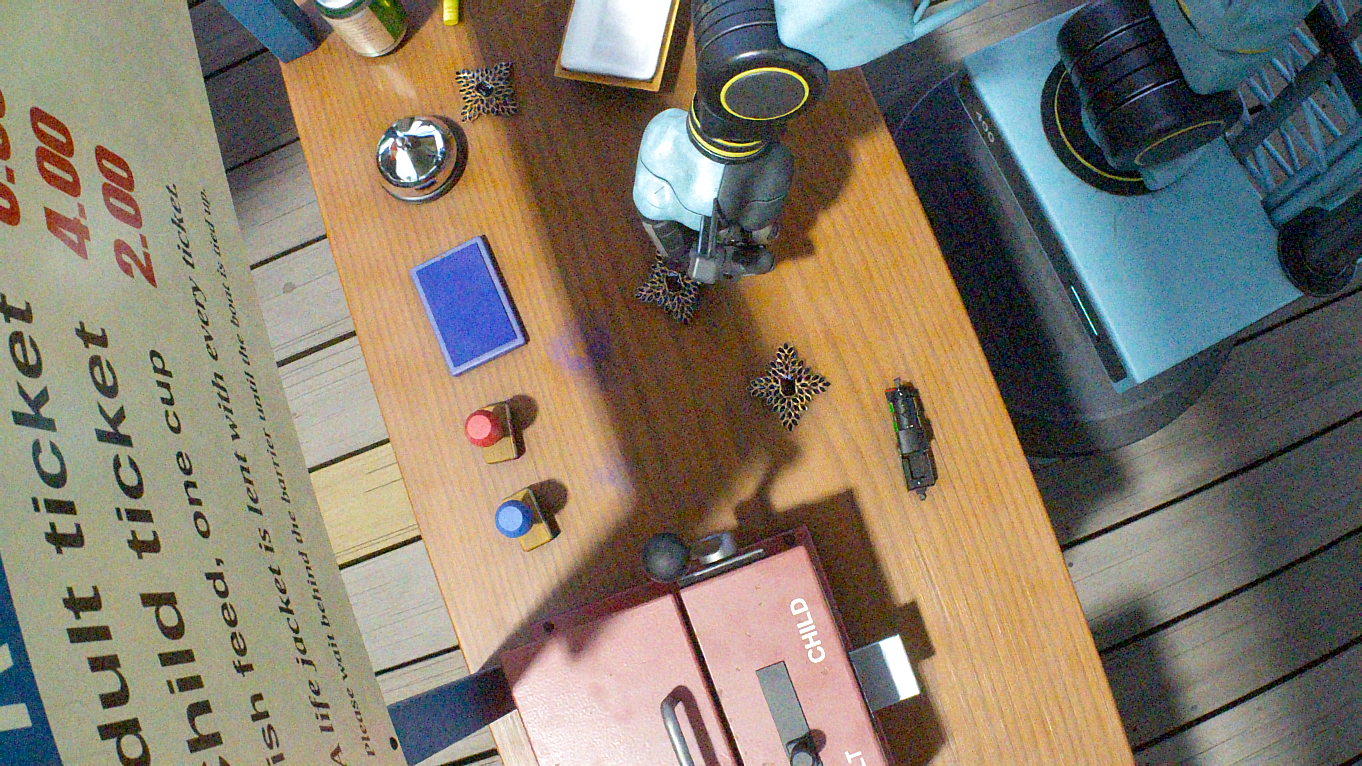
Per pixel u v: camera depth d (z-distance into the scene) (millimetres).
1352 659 1691
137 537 457
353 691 617
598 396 1035
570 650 846
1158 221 1046
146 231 569
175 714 431
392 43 1084
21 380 408
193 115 688
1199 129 913
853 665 851
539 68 1086
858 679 849
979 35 1911
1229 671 1716
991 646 967
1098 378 1514
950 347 1007
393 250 1076
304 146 1102
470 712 835
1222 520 1754
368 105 1100
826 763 825
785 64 685
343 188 1091
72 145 511
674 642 838
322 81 1110
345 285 1076
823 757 826
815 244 1033
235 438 594
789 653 840
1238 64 815
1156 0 877
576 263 1054
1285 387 1769
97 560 419
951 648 971
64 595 387
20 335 418
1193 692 1719
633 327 1040
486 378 1049
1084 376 1516
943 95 1591
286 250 1995
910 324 1014
